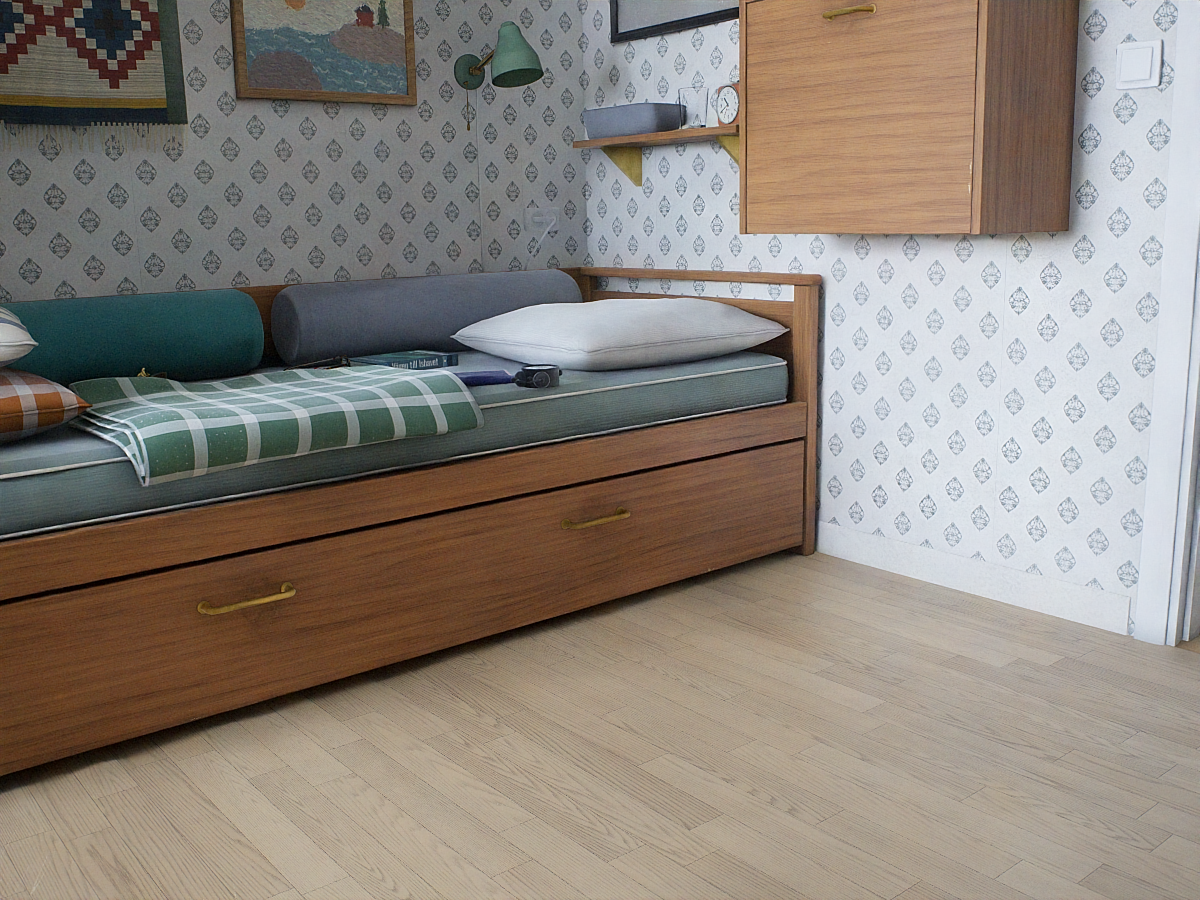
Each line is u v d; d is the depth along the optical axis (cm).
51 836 152.2
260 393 194.3
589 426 226.7
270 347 266.2
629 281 314.3
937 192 200.3
